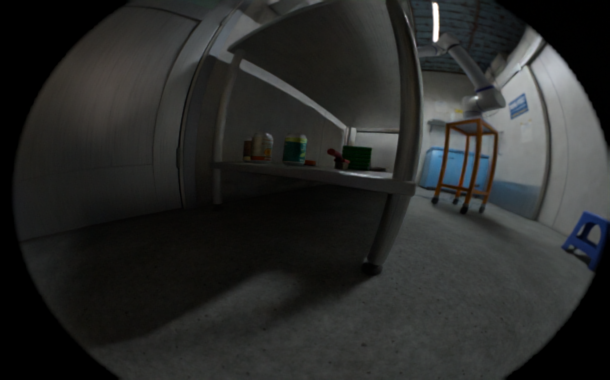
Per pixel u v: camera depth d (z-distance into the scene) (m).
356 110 1.026
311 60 0.447
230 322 0.122
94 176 0.187
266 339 0.106
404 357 0.070
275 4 0.276
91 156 0.169
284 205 0.686
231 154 0.613
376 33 0.233
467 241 0.371
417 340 0.092
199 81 0.361
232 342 0.091
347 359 0.081
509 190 0.977
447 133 0.831
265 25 0.226
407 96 0.169
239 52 0.345
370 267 0.258
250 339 0.102
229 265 0.243
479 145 0.599
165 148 0.374
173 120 0.361
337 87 0.690
